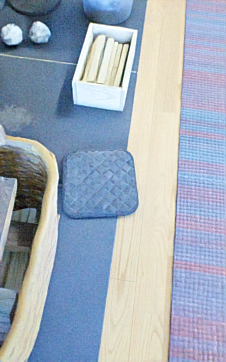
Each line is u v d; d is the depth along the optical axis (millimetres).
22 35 1124
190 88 1042
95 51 1002
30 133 938
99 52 998
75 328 708
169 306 741
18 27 1082
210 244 807
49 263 697
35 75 1042
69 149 919
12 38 1063
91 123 963
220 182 889
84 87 928
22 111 973
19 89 1012
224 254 797
